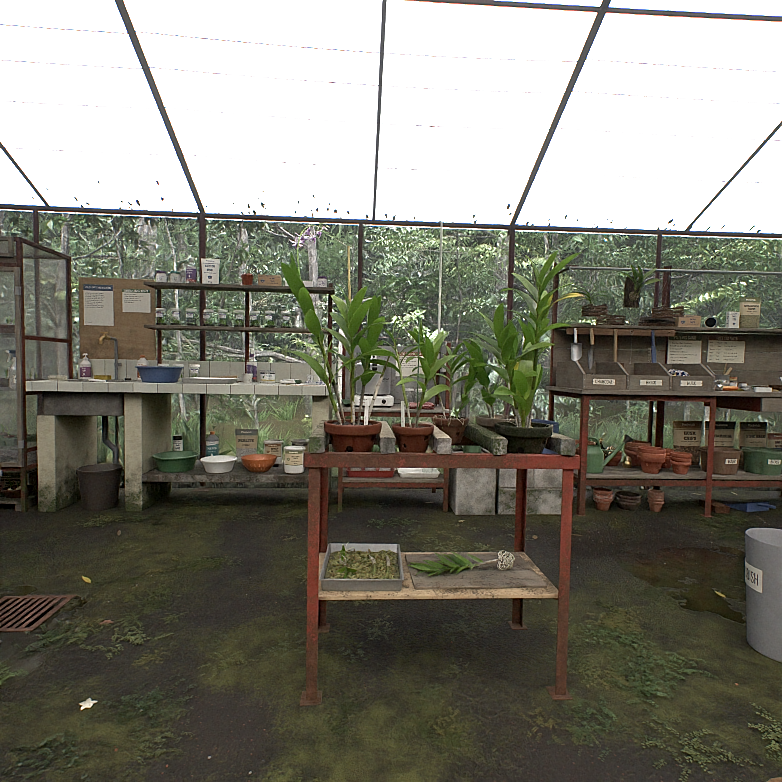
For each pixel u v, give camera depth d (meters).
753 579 1.772
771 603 1.718
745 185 3.636
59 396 3.213
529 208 3.829
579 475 3.379
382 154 3.344
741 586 2.312
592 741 1.323
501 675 1.596
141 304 3.712
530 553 2.660
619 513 3.451
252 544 2.710
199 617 1.923
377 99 2.975
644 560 2.600
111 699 1.452
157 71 2.825
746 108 3.066
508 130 3.186
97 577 2.268
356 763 1.232
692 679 1.601
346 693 1.493
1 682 1.520
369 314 1.533
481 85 2.904
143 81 2.878
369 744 1.295
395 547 1.807
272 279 3.585
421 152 3.331
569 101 3.014
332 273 3.900
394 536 2.881
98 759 1.235
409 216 3.893
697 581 2.354
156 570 2.346
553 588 1.561
